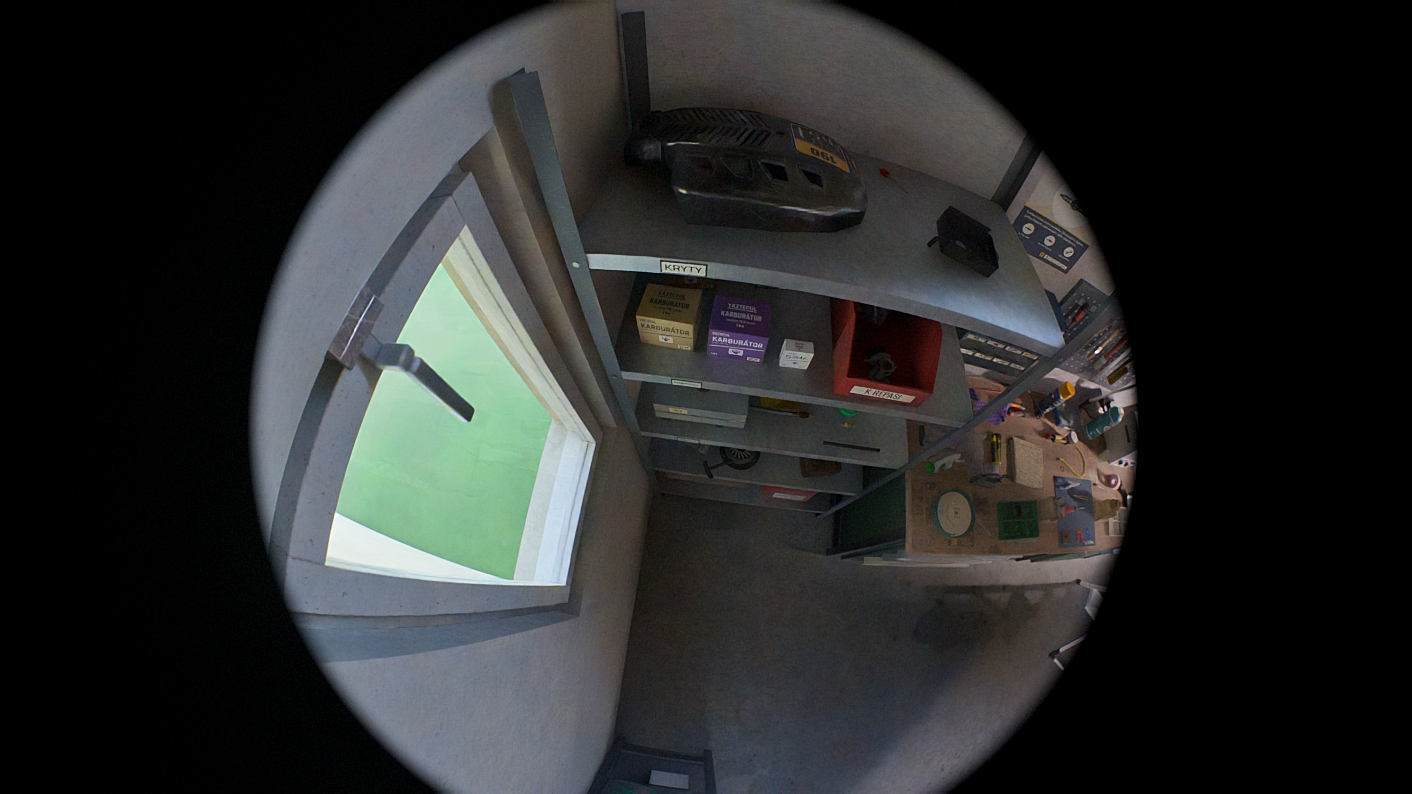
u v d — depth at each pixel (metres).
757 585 1.834
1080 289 0.718
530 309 0.535
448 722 0.317
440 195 0.302
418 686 0.278
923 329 0.780
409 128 0.188
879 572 1.841
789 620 1.762
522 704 0.539
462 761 0.324
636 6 0.414
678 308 0.771
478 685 0.402
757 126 0.480
